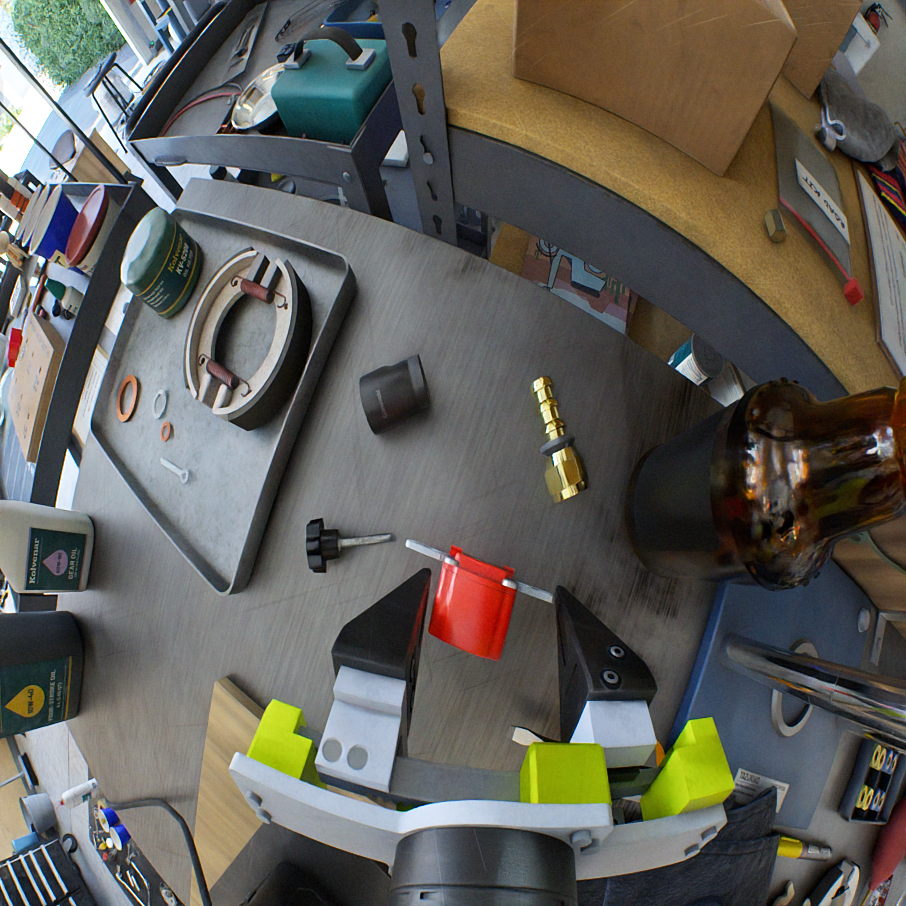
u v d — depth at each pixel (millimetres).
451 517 214
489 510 212
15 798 886
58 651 202
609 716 95
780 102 175
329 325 221
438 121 207
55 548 199
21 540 160
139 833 205
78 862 1018
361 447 226
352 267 245
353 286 232
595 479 206
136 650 229
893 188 130
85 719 228
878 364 136
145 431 251
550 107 190
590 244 237
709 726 86
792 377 189
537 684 195
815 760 141
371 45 267
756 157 170
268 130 354
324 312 240
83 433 680
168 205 1459
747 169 170
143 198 293
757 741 156
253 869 173
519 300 227
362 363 233
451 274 235
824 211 144
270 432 233
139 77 1992
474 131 207
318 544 195
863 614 144
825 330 148
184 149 355
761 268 160
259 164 344
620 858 75
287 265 219
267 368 221
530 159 203
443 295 233
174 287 241
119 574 240
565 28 150
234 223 244
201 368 229
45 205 240
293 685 211
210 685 217
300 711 107
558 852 66
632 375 212
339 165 297
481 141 209
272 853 174
